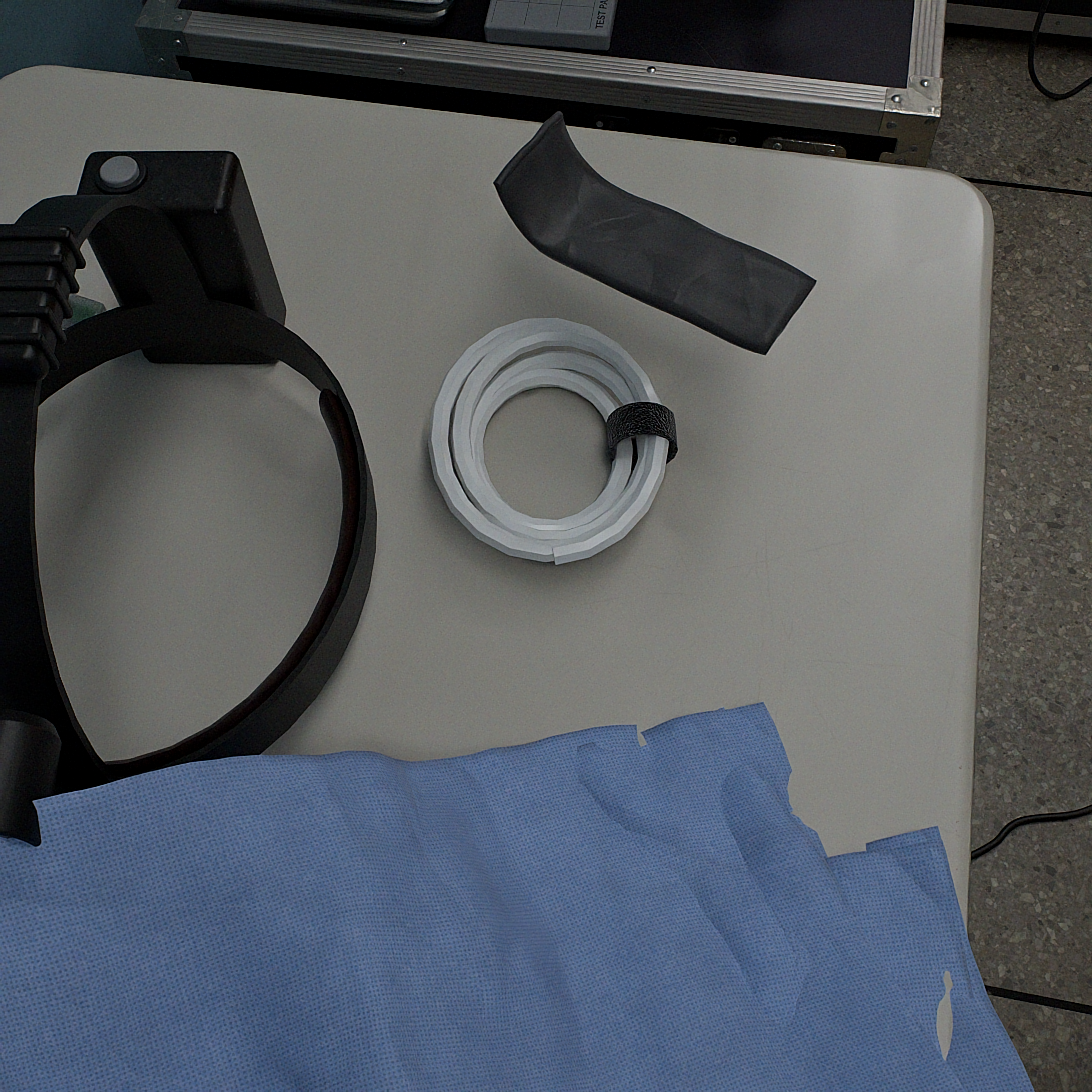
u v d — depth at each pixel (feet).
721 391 1.737
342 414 1.562
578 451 1.697
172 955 1.174
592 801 1.447
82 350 1.666
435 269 1.860
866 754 1.478
